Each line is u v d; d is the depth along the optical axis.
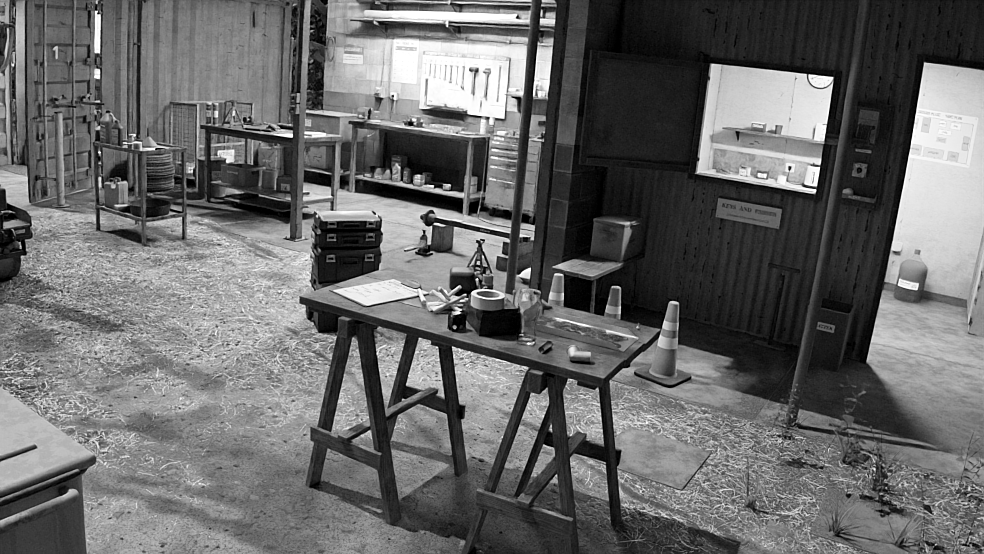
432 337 2.534
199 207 7.985
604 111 5.153
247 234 6.991
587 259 5.281
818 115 7.093
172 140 9.372
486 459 3.370
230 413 3.550
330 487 3.024
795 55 4.864
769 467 3.477
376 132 10.029
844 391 4.460
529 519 2.502
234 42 9.847
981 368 5.048
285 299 5.277
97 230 6.672
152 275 5.526
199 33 9.311
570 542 2.475
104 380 3.733
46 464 1.379
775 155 7.388
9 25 4.254
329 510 2.864
